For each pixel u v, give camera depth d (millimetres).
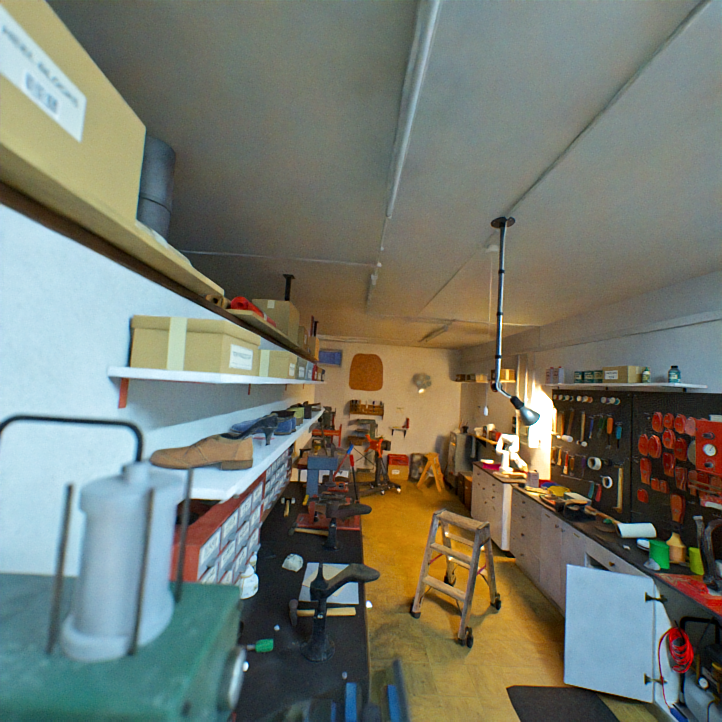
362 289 3150
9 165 469
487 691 2085
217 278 3100
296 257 2440
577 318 3550
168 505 384
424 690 2063
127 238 704
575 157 1244
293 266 2638
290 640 1257
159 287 945
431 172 1384
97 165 587
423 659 2299
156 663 340
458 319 4197
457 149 1242
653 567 2036
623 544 2339
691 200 1458
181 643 367
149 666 336
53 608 345
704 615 1981
